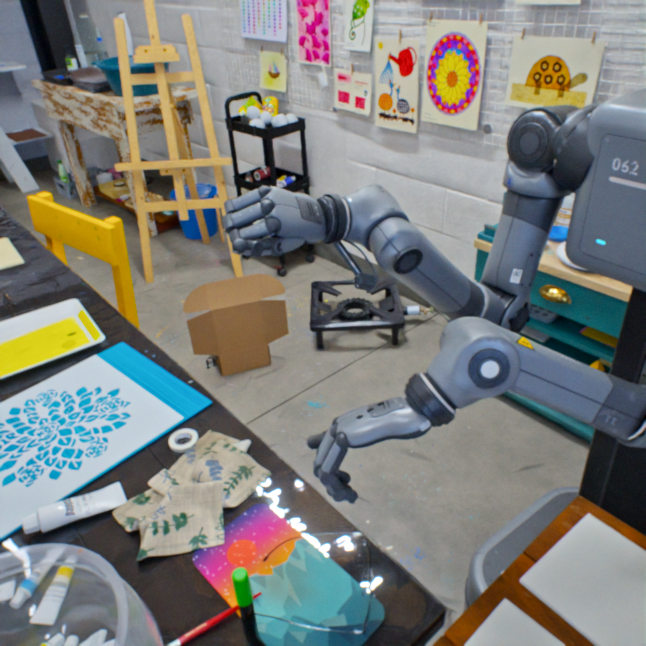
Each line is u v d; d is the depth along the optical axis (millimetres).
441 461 1922
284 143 3089
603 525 762
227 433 996
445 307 878
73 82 3553
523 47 1866
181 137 2948
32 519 827
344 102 2577
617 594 684
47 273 1553
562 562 721
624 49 1673
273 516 840
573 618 663
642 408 702
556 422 2034
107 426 1021
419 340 2512
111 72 3113
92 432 1009
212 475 893
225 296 2204
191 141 3897
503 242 956
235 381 2342
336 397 2223
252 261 3248
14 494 903
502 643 650
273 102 2876
